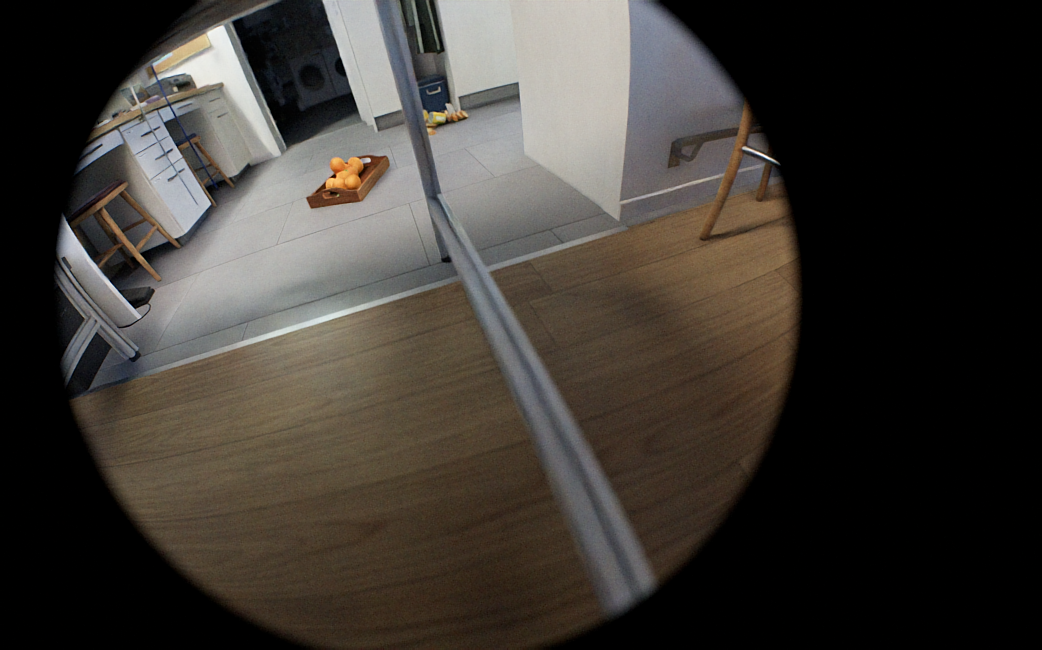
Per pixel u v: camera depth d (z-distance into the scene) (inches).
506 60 87.87
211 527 21.24
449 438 23.02
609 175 36.41
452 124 87.46
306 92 218.87
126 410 32.70
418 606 15.80
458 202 50.57
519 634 13.70
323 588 17.28
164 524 21.74
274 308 40.61
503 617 14.56
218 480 24.18
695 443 18.38
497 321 19.10
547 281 32.70
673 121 30.99
